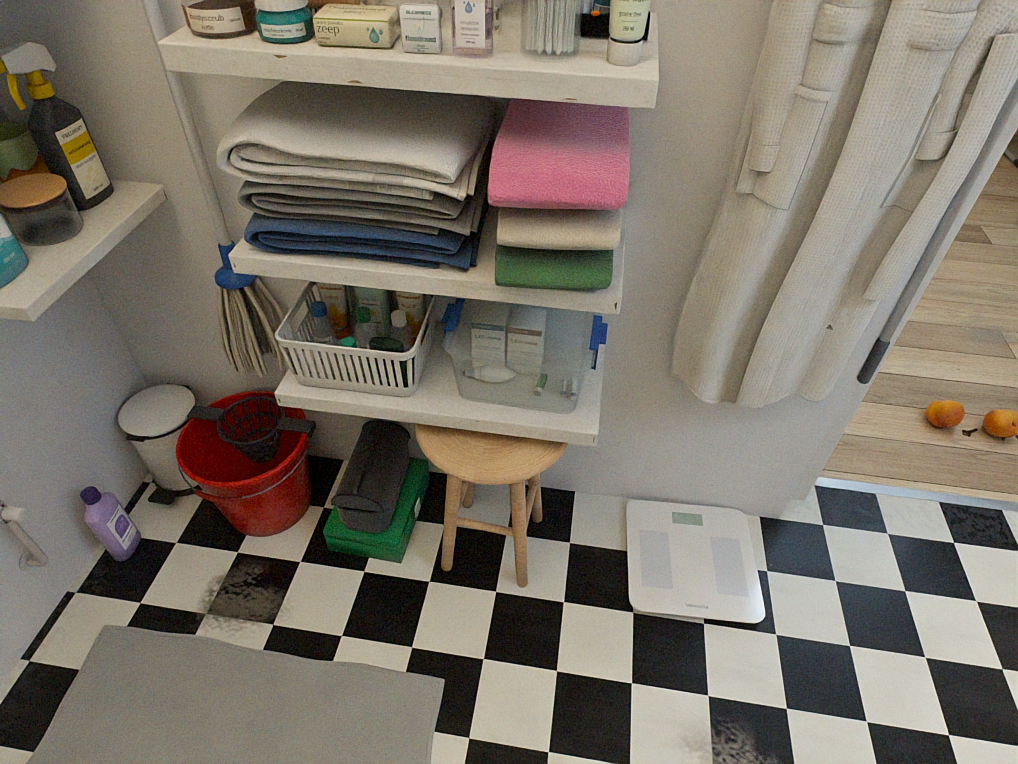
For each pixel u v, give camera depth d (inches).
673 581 58.62
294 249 39.15
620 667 54.03
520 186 31.86
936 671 54.25
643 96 29.16
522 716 51.17
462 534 62.86
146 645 54.32
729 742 50.09
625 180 31.84
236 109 43.53
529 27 29.72
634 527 62.62
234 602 57.48
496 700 51.99
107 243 42.74
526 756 49.15
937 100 33.05
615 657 54.62
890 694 52.86
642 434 59.34
